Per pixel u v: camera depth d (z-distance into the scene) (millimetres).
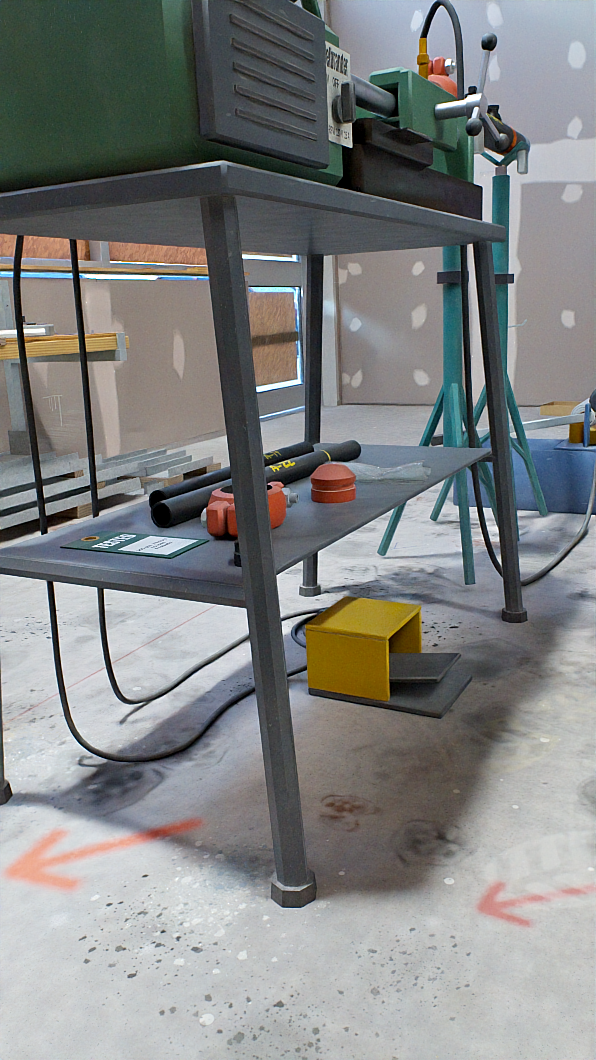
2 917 839
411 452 1501
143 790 1055
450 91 1556
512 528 1514
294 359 5062
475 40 4385
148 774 1091
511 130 1947
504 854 901
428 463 1389
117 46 724
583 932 784
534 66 4286
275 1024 698
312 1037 684
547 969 743
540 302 4540
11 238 3077
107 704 1296
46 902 858
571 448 2280
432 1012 703
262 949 782
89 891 872
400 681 1239
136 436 3533
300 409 5042
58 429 3140
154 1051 678
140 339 3507
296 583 1833
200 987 741
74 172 787
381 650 1218
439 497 2247
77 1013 718
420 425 4174
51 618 1084
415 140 1095
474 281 4675
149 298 3537
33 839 965
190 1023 703
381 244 1374
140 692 1332
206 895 858
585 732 1147
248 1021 702
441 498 2243
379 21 4585
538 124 4340
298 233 1115
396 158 1084
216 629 1585
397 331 4947
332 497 1131
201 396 3915
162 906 845
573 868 873
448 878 867
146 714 1257
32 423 1033
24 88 778
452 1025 689
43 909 848
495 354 1439
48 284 3041
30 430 1034
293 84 819
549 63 4251
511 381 4709
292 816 827
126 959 777
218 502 975
